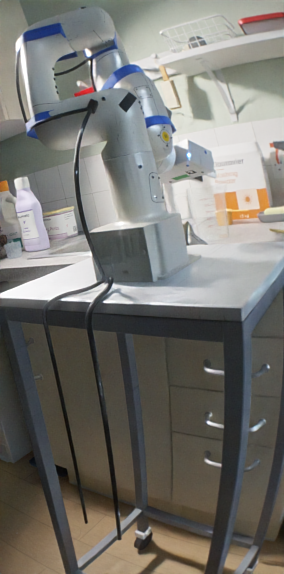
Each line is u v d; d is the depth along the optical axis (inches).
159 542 39.88
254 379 28.73
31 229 54.58
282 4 27.17
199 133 45.94
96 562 40.17
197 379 33.59
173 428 37.19
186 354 33.92
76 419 48.59
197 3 36.91
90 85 54.76
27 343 49.86
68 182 66.58
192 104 45.14
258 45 28.76
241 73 37.53
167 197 53.49
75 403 47.83
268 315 26.49
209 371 30.65
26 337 51.09
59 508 30.06
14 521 52.36
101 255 22.61
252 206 39.09
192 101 44.94
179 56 35.61
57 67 59.40
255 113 38.53
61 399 22.74
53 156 67.32
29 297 24.17
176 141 49.12
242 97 39.01
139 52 47.58
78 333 43.94
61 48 23.60
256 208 38.77
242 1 31.65
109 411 43.75
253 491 30.35
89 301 20.17
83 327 21.15
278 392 26.95
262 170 36.59
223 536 16.21
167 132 23.90
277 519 27.99
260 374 27.08
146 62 46.83
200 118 45.11
